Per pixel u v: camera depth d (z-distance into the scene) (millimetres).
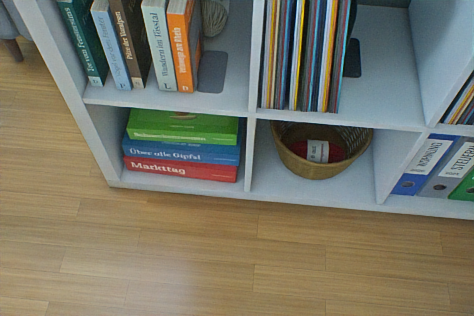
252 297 1083
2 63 1468
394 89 925
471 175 1075
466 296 1092
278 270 1119
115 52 817
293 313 1065
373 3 1082
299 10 676
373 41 997
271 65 784
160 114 1096
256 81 806
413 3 1018
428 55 895
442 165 1049
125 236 1160
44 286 1090
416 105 903
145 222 1182
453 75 769
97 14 743
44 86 1419
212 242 1155
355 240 1164
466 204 1182
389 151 1102
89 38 820
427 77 890
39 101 1388
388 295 1091
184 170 1174
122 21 761
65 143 1308
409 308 1075
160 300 1076
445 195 1172
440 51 835
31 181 1240
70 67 834
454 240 1168
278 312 1066
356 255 1143
